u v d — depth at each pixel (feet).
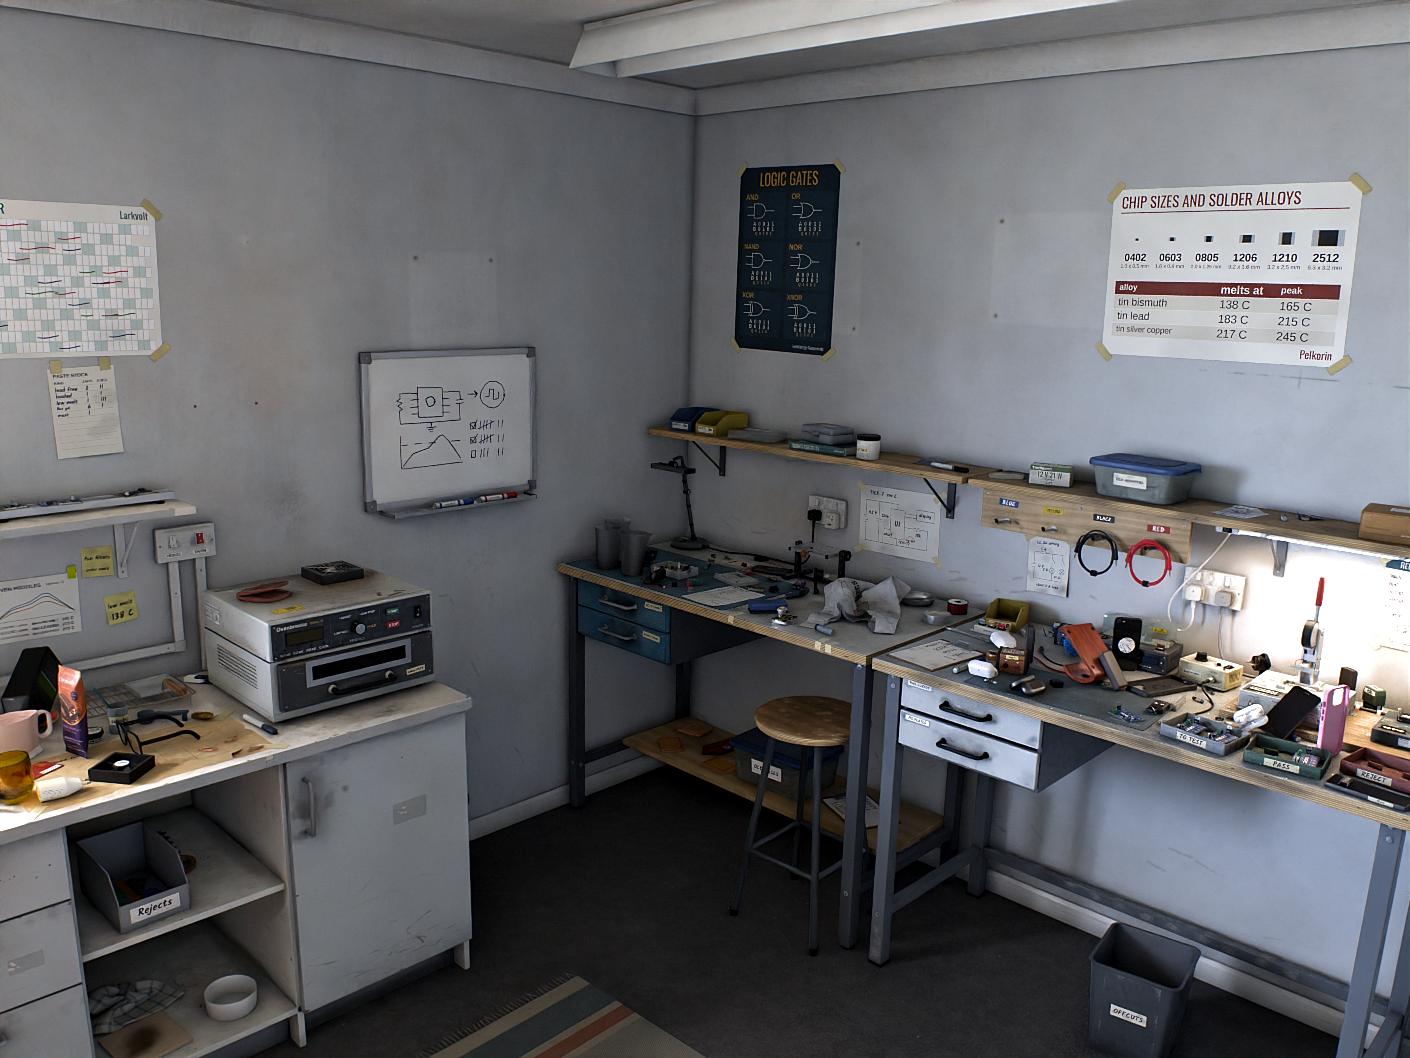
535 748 12.493
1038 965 9.985
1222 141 8.748
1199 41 8.680
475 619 11.606
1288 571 8.860
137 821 9.202
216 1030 8.252
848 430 11.324
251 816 8.631
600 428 12.395
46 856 6.980
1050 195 9.820
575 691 12.444
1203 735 7.810
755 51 8.475
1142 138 9.185
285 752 7.998
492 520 11.552
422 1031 8.891
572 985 9.532
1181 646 9.243
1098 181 9.499
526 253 11.295
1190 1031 9.085
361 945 8.829
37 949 7.025
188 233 8.902
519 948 10.067
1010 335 10.285
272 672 8.302
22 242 8.055
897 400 11.254
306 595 8.972
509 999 9.336
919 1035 9.004
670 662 11.346
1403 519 7.698
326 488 10.156
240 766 7.764
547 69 10.949
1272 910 9.302
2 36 7.728
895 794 9.584
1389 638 8.398
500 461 11.452
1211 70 8.725
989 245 10.303
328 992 8.675
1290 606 8.885
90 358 8.532
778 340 12.222
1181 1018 8.811
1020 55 9.689
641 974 9.736
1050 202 9.829
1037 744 8.494
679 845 12.023
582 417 12.184
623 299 12.319
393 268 10.265
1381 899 6.911
